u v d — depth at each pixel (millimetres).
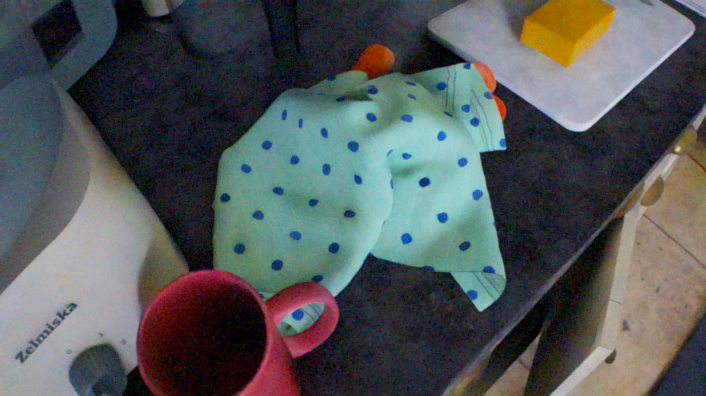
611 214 442
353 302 388
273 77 486
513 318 392
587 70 504
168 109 463
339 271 381
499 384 1304
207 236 403
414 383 365
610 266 710
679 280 1472
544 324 1205
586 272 902
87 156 252
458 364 373
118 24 529
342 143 381
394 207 410
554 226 429
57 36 477
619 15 560
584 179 453
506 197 438
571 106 477
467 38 511
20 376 237
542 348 1122
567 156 463
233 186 394
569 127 475
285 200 409
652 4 585
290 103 421
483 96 444
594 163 462
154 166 431
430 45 518
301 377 360
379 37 520
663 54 534
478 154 417
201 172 431
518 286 403
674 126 496
